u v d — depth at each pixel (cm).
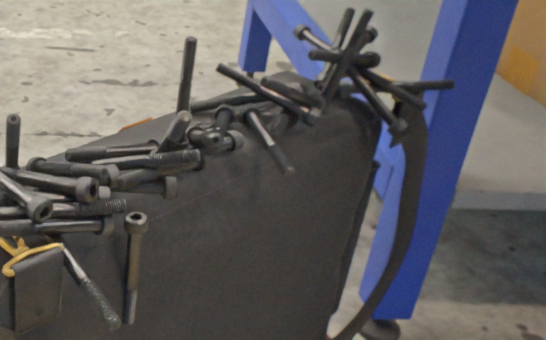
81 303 43.6
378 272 74.9
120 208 41.2
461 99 64.6
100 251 44.0
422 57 95.3
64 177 45.2
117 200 41.5
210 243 49.1
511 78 88.7
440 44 64.5
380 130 58.7
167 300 48.6
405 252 69.9
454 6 62.5
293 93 51.7
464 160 67.5
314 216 56.3
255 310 56.7
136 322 47.5
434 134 66.3
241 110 53.9
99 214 41.2
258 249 53.2
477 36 61.9
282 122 52.8
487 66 63.2
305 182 54.0
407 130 58.0
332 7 110.6
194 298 50.6
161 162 44.4
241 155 51.4
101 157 46.4
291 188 53.2
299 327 62.8
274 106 57.1
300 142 54.1
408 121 57.8
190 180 48.7
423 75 67.2
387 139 76.8
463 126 65.9
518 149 75.6
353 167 57.3
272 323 59.4
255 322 57.5
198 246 48.5
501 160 73.7
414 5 112.1
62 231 40.5
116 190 45.2
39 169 46.1
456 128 66.0
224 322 54.5
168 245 46.9
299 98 52.4
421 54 96.1
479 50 62.5
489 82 63.9
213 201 49.2
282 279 57.3
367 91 55.9
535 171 72.1
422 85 56.0
